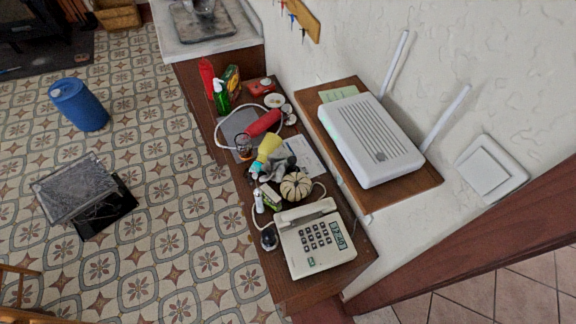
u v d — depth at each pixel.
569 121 0.277
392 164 0.438
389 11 0.466
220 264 1.563
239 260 1.578
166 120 2.194
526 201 0.331
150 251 1.597
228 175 1.908
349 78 0.616
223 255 1.594
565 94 0.273
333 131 0.484
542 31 0.275
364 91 0.591
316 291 0.901
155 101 2.316
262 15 1.195
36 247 1.596
